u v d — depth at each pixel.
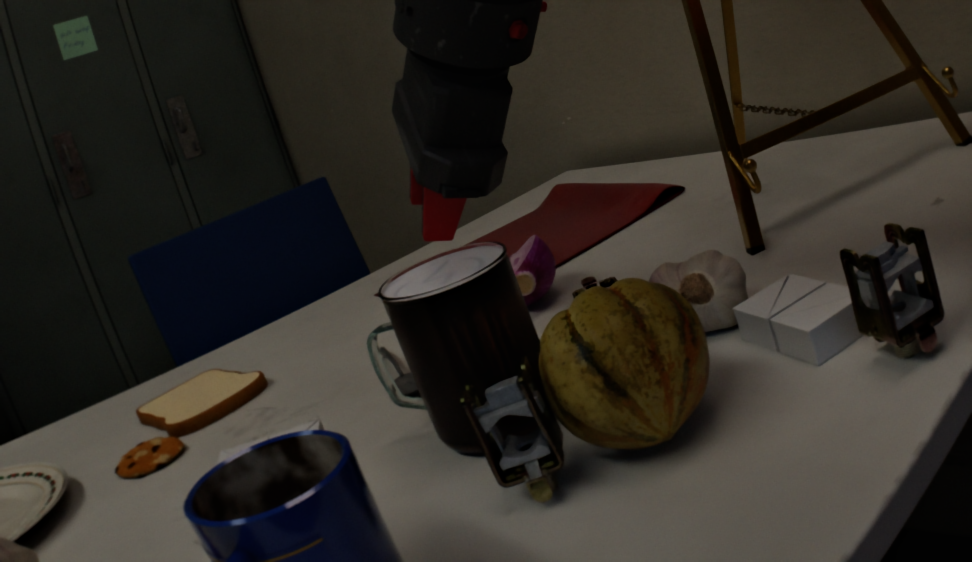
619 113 1.201
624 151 1.212
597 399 0.382
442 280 0.477
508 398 0.400
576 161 1.294
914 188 0.646
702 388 0.407
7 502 0.526
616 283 0.437
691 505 0.345
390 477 0.463
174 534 0.442
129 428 0.663
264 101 2.096
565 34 1.243
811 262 0.584
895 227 0.413
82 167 1.750
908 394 0.365
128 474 0.543
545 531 0.361
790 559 0.281
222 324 1.184
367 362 0.689
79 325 1.651
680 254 0.710
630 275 0.701
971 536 0.896
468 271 0.479
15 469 0.569
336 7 1.726
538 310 0.691
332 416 0.587
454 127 0.480
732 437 0.392
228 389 0.676
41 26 1.763
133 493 0.517
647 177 1.040
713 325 0.517
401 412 0.560
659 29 1.109
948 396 0.348
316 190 1.384
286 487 0.344
